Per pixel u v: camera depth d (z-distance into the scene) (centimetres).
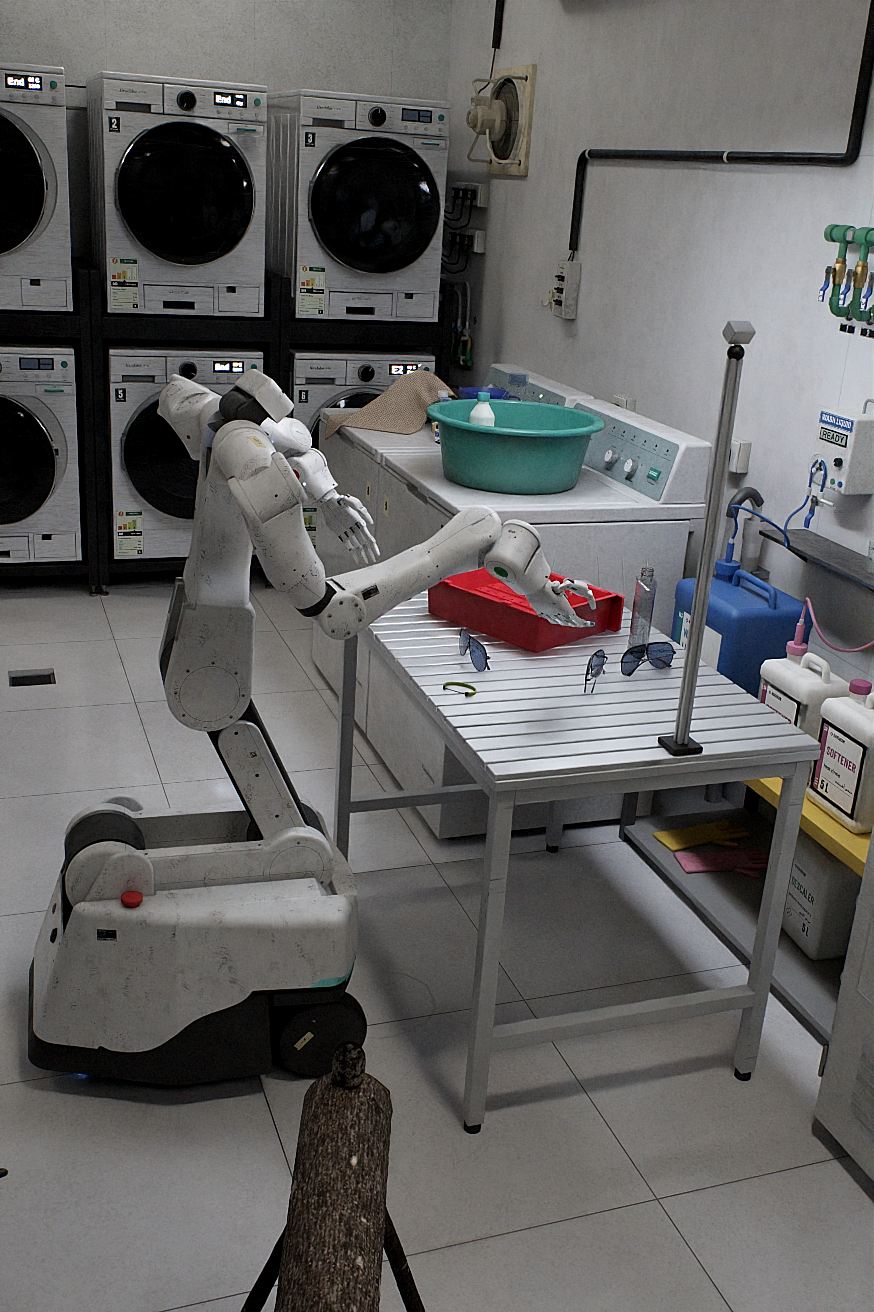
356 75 554.0
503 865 224.8
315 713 427.7
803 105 333.1
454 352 576.3
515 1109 252.1
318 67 547.8
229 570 234.1
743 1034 261.8
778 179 345.1
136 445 502.5
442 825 346.1
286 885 252.1
